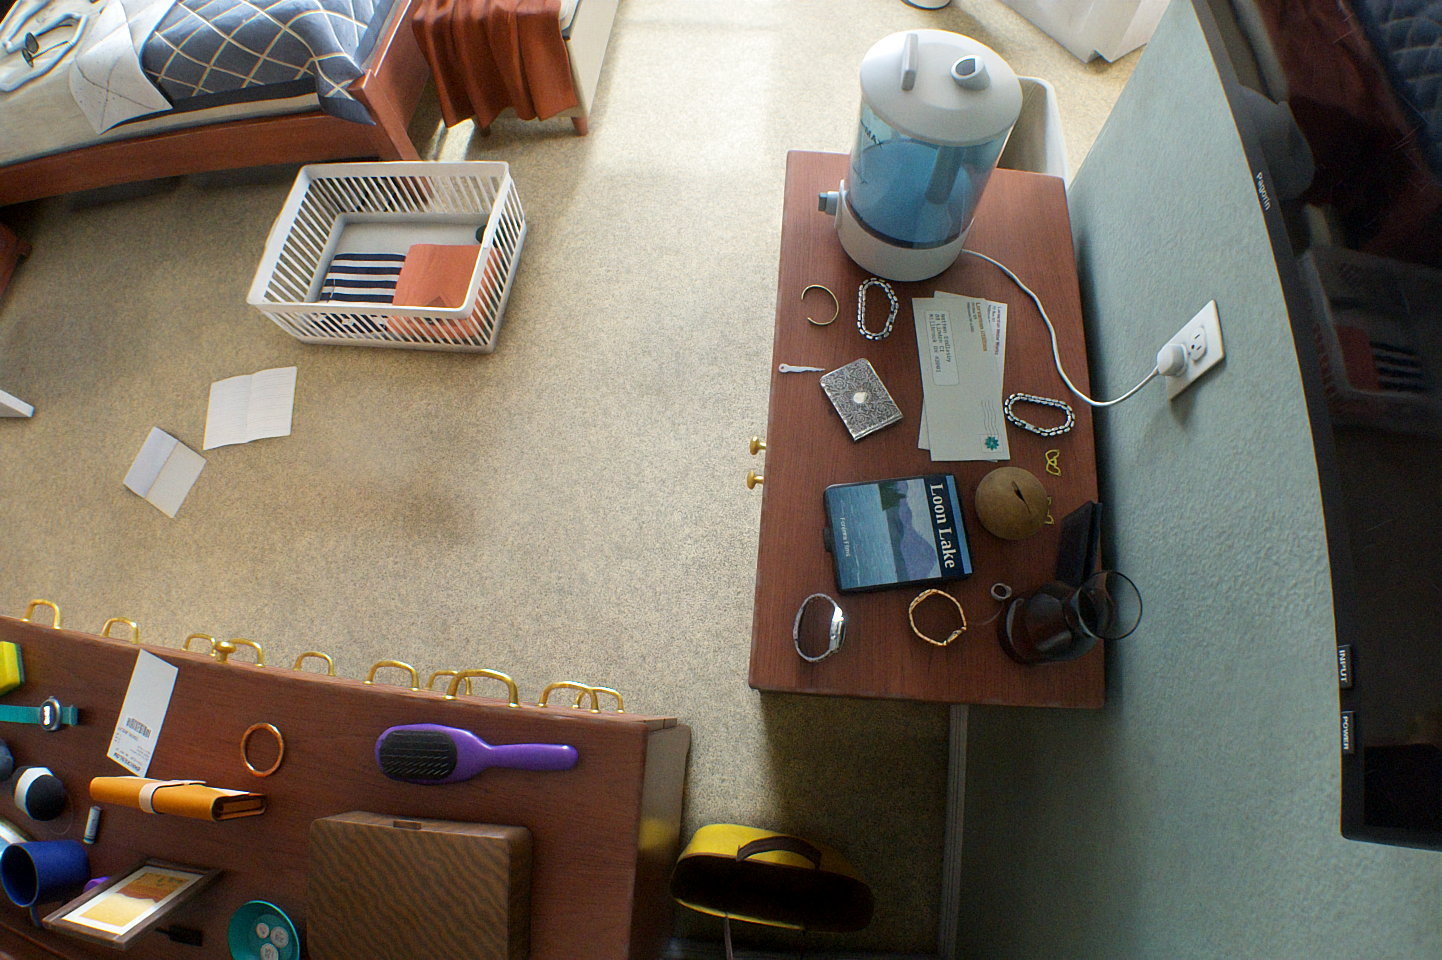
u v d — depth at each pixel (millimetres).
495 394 1806
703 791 1538
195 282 1944
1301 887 476
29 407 1813
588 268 1903
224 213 2015
